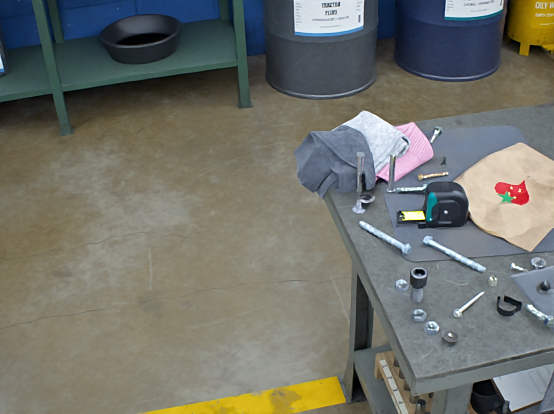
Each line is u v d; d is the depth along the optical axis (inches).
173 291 97.23
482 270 48.71
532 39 146.93
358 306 73.67
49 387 84.57
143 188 116.93
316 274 98.60
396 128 62.49
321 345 88.26
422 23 136.94
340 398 81.58
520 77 141.96
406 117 130.97
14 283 99.82
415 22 138.19
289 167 119.70
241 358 87.20
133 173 120.58
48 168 123.23
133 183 118.22
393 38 158.90
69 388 84.37
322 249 102.72
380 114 132.22
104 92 144.81
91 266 102.08
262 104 137.25
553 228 52.17
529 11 143.70
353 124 61.67
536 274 48.42
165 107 138.28
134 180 118.90
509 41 155.84
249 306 94.30
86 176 120.60
